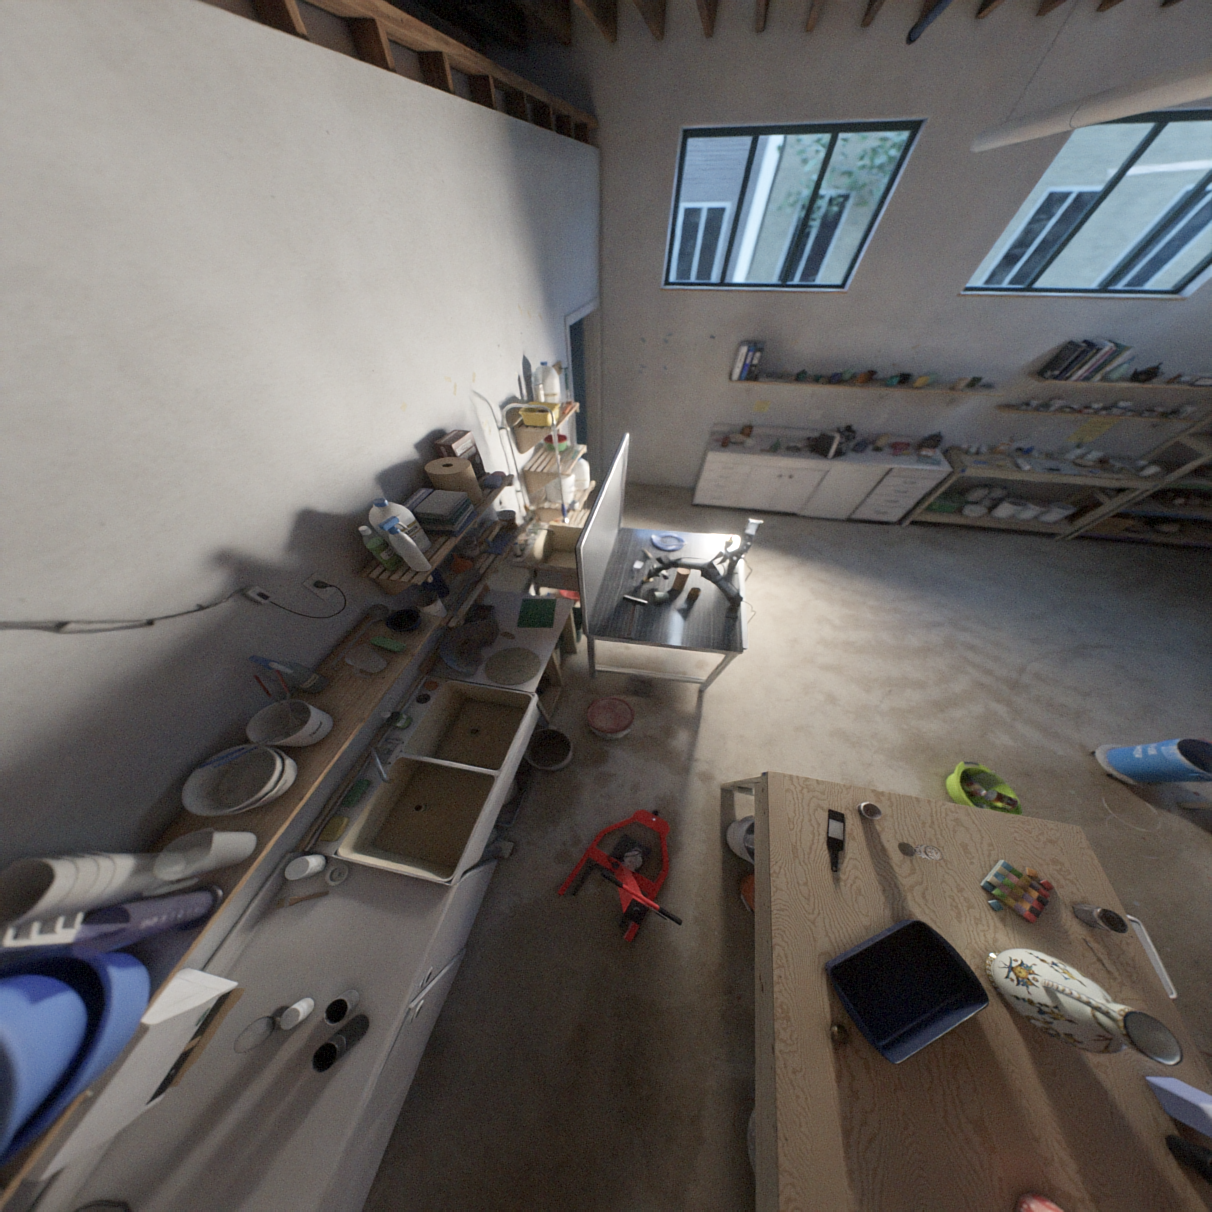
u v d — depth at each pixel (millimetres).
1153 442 3425
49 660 704
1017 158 2227
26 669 680
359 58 1049
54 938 684
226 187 779
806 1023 1116
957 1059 1067
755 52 2078
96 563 732
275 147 841
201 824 970
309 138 899
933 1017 1110
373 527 1391
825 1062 1065
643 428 4223
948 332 2996
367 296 1143
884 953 1217
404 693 1844
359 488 1287
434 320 1432
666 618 2263
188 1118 1023
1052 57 1941
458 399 1689
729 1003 1721
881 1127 989
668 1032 1662
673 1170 1424
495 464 2161
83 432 676
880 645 3111
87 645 747
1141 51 1886
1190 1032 1652
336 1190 1078
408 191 1190
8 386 592
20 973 723
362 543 1359
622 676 2923
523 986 1763
